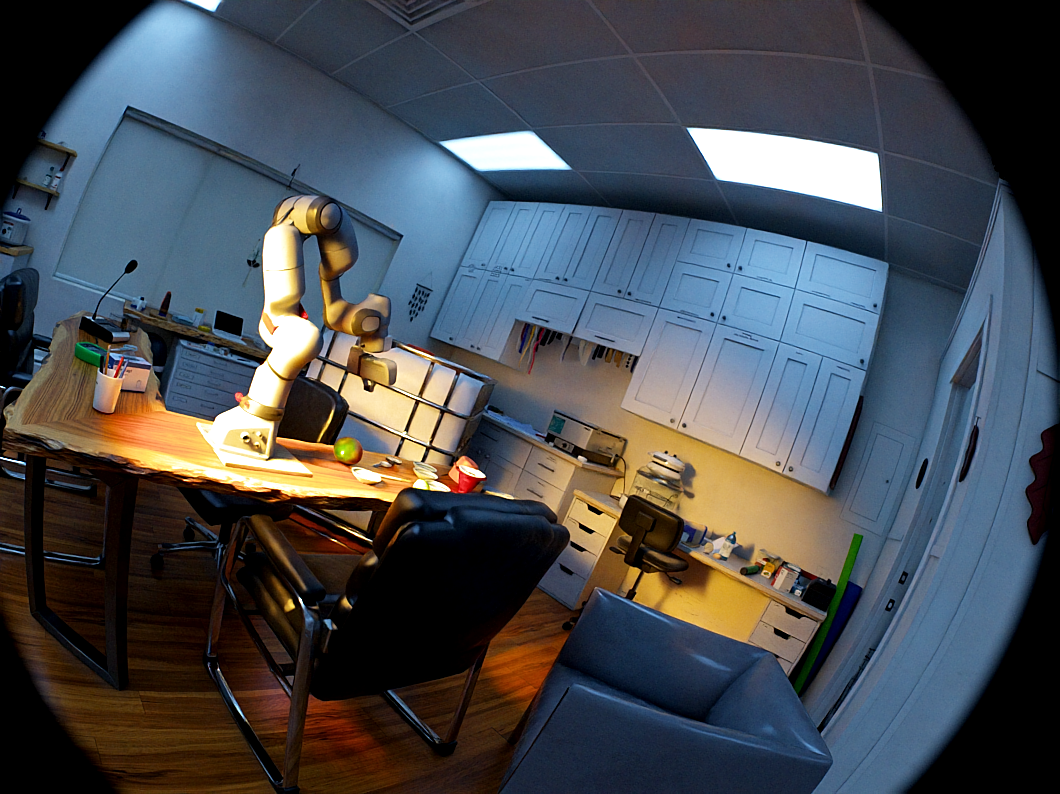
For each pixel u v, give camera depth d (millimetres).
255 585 1165
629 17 1665
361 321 1408
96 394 909
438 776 1224
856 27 1018
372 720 1382
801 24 1193
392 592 853
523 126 3228
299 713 882
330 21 2270
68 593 1063
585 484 3397
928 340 2370
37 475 831
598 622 1430
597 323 3644
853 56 1185
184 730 909
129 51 1853
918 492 1769
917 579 1038
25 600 868
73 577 1148
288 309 1215
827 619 2311
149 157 2468
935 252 2056
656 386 3247
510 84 2681
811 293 2652
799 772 706
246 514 1588
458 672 1279
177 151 2614
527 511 1101
